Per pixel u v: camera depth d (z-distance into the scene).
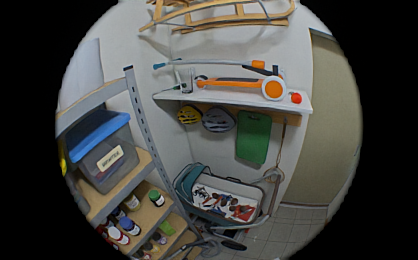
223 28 0.802
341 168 1.016
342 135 0.908
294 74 0.745
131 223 0.461
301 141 0.922
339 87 0.765
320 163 1.165
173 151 1.301
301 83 0.747
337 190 1.126
